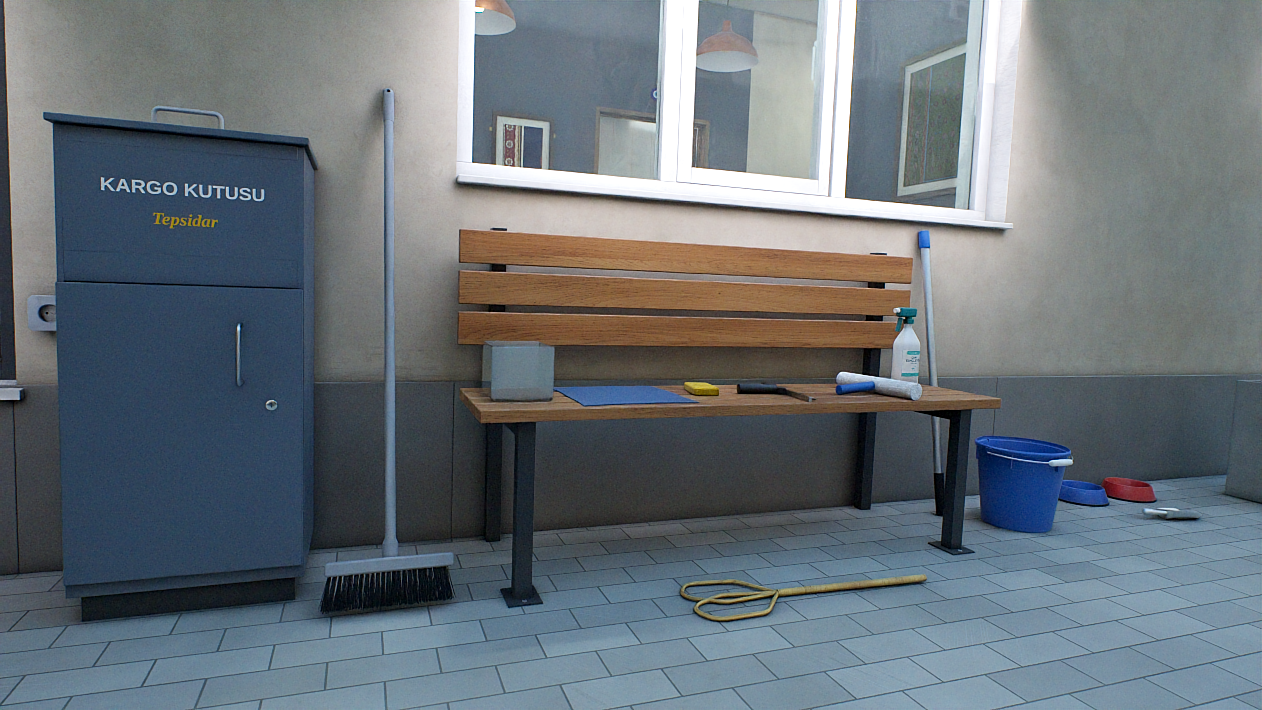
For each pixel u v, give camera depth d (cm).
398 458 199.1
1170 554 214.9
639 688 131.7
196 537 151.8
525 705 125.0
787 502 244.4
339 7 186.0
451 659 139.5
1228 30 301.8
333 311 191.9
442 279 200.8
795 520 234.5
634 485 224.3
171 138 145.3
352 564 155.4
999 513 233.9
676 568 189.9
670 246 212.8
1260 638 161.3
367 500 197.2
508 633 150.8
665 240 222.8
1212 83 301.3
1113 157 285.4
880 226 250.0
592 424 217.8
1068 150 276.9
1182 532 236.8
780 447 241.5
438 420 201.9
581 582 178.5
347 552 192.7
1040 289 278.2
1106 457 296.3
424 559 160.5
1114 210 288.2
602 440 219.3
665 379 226.1
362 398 194.4
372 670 134.5
